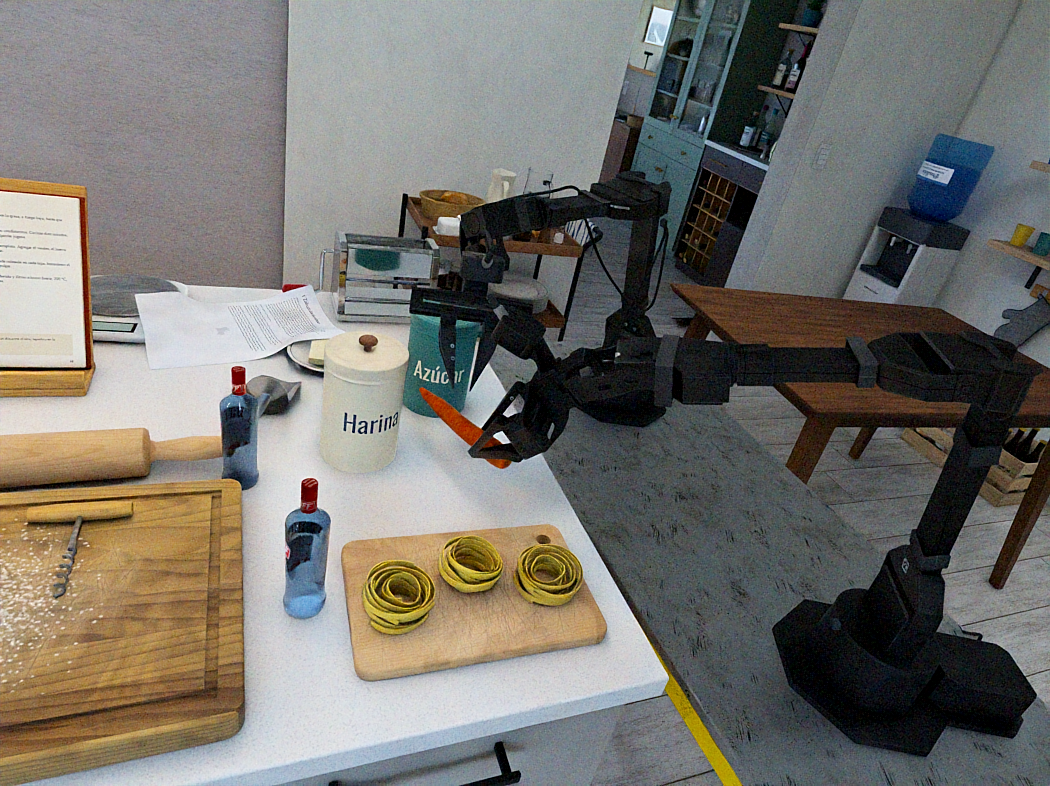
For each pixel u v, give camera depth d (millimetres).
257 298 1209
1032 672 2085
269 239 2612
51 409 829
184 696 528
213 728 516
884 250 3562
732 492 1116
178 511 689
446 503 833
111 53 2138
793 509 1110
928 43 3106
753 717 738
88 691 512
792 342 2000
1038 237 3100
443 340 791
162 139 2310
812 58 3126
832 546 1044
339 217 2573
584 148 2779
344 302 1189
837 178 3336
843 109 3132
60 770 480
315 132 2386
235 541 670
